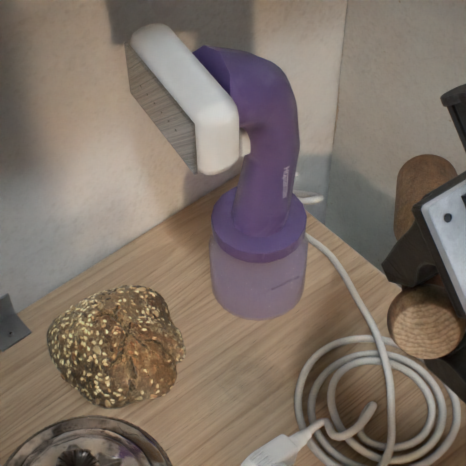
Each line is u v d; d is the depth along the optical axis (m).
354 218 1.065
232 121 0.579
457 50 0.793
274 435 0.739
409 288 0.355
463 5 0.760
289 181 0.716
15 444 0.736
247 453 0.729
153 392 0.751
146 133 0.794
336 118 0.988
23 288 0.808
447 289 0.304
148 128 0.792
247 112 0.624
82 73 0.700
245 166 0.717
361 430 0.729
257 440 0.736
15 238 0.762
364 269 0.846
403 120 0.900
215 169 0.603
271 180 0.707
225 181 0.924
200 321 0.811
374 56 0.884
